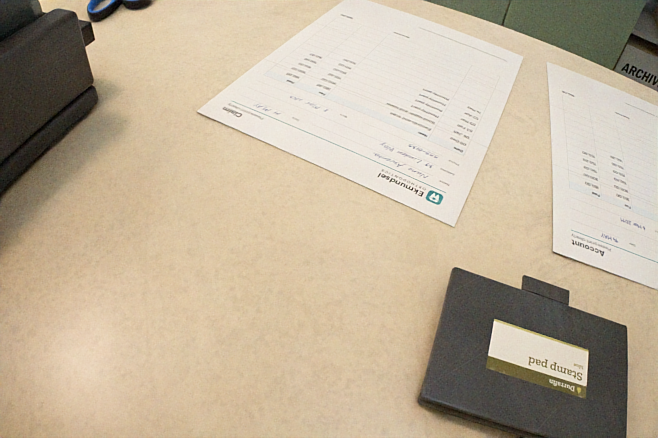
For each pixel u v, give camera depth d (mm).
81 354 219
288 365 230
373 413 217
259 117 347
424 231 293
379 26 462
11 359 210
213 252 269
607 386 217
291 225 287
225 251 270
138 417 203
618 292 276
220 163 315
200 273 259
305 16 464
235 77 381
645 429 216
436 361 221
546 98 412
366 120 357
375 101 374
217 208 290
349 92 379
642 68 1518
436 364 220
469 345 228
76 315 232
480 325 236
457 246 288
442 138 353
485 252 287
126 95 356
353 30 450
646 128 406
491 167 339
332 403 219
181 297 248
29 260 250
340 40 434
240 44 417
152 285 250
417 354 240
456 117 372
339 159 326
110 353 222
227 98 359
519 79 428
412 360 237
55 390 204
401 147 341
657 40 1405
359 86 386
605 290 276
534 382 217
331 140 338
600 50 1424
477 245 290
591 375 220
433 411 220
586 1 1328
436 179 323
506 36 488
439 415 219
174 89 365
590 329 239
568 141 371
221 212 288
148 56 396
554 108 401
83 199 284
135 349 225
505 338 232
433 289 266
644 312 267
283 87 375
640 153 377
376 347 240
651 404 226
